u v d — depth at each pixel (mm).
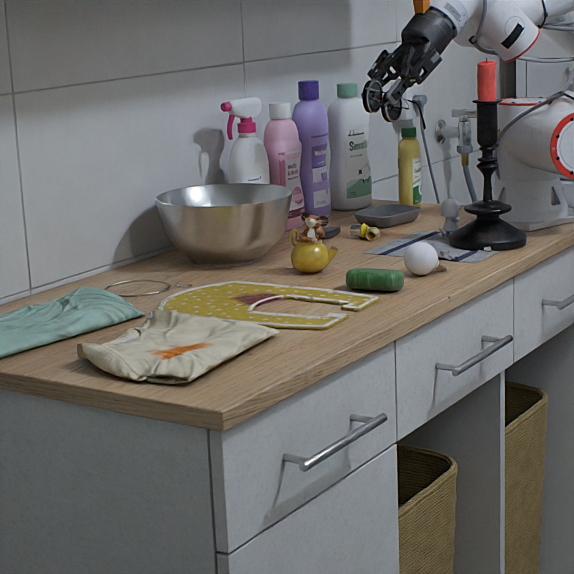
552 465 2549
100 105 2061
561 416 2514
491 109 2112
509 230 2145
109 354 1539
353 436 1582
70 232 2030
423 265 1952
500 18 2118
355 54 2725
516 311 2097
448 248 2158
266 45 2440
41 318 1776
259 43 2420
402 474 2231
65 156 2003
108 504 1537
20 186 1930
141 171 2163
